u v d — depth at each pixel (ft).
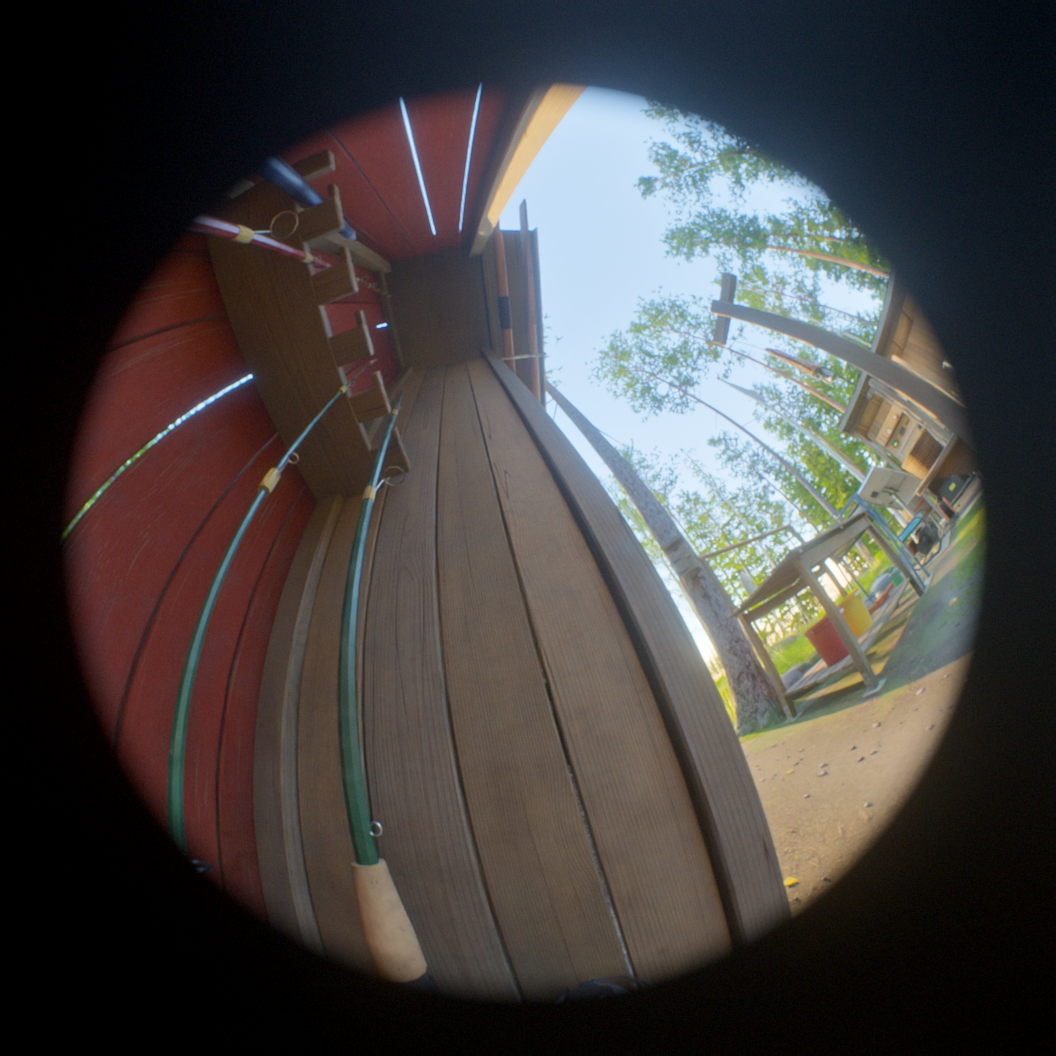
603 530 0.983
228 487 0.664
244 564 0.692
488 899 0.303
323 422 1.001
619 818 0.431
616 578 0.849
